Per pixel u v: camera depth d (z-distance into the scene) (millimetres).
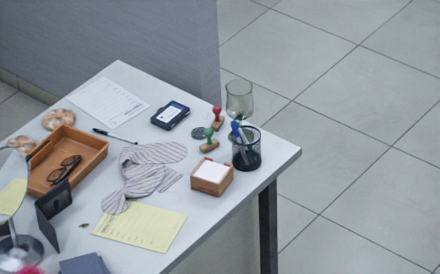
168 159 3342
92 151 3381
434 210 4217
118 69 3674
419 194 4282
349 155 4459
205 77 4053
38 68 4677
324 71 4857
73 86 4581
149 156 3352
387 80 4794
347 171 4392
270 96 4748
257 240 3680
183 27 3950
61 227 3156
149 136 3425
